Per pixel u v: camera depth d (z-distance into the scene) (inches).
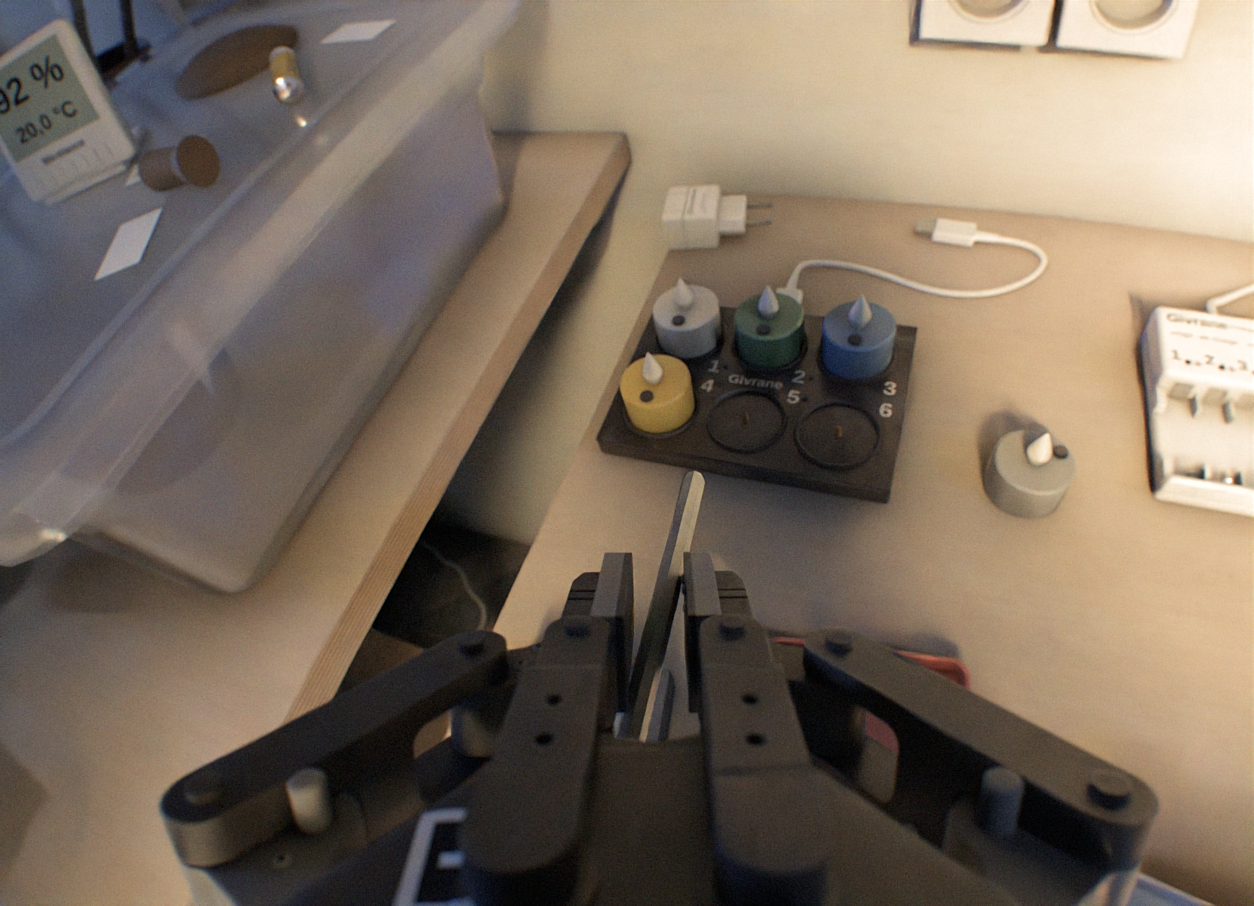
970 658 11.39
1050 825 3.15
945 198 18.24
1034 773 3.28
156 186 10.75
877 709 4.11
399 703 4.07
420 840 3.03
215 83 13.38
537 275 16.47
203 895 3.14
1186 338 12.93
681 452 14.11
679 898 2.72
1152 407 13.06
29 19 21.88
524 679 3.97
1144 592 11.40
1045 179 16.76
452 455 14.42
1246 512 11.58
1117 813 2.95
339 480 13.83
